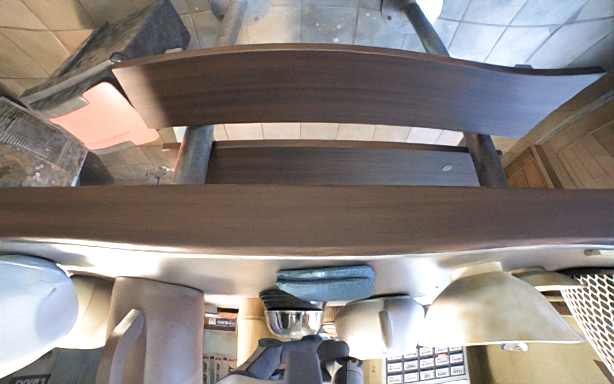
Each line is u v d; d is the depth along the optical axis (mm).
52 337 197
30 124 1181
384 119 477
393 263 172
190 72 382
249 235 154
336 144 560
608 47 884
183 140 499
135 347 232
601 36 848
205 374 1823
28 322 178
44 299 190
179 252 157
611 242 148
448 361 1516
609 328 224
